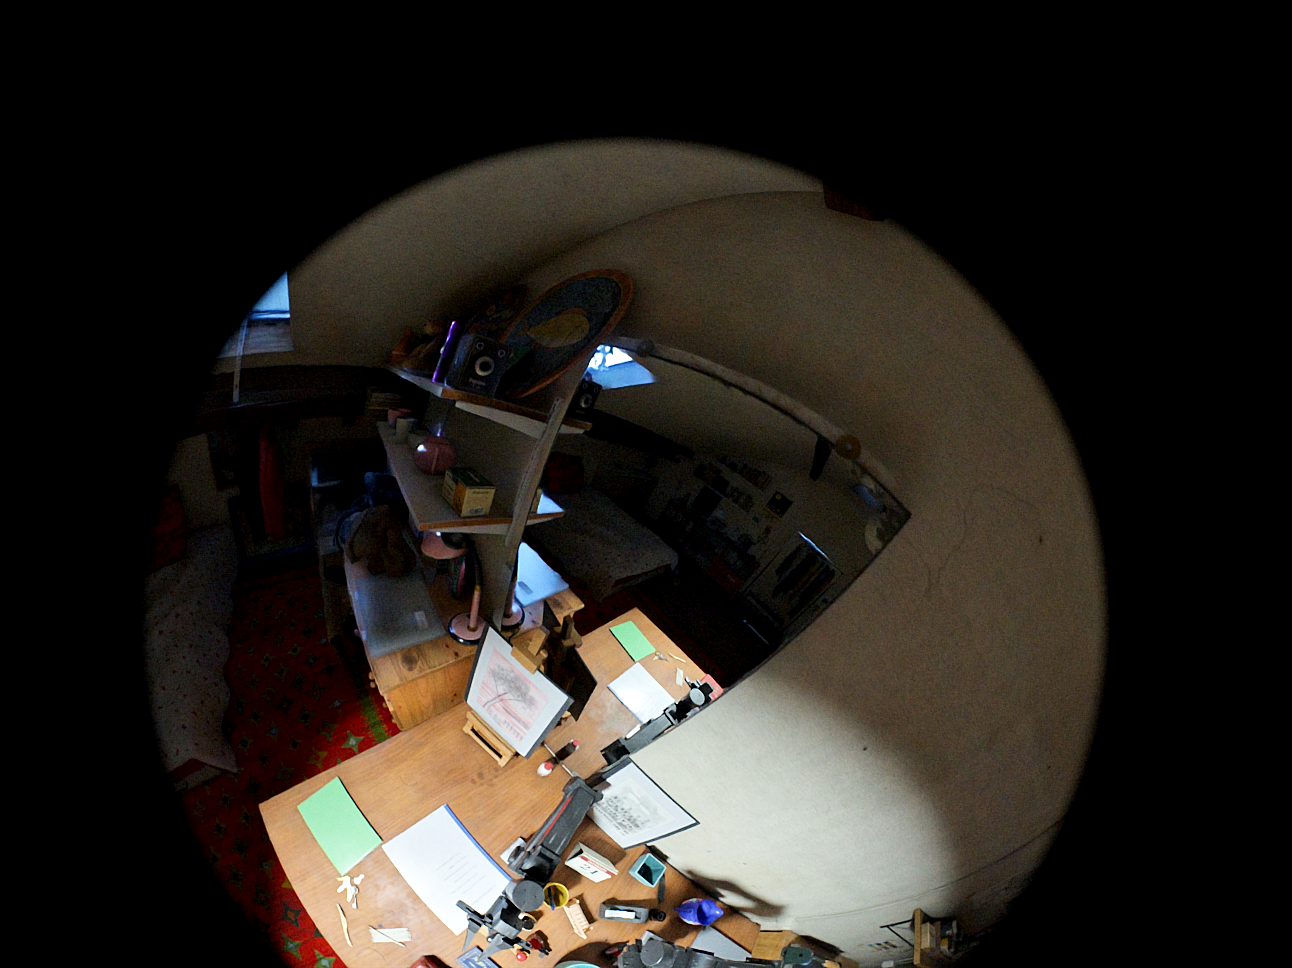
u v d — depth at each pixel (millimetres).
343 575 974
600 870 551
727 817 505
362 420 1086
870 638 274
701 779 516
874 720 286
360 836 328
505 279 343
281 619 867
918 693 236
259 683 586
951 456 133
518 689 599
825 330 162
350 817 343
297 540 1130
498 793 655
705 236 142
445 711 742
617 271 237
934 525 181
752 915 573
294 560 1121
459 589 751
